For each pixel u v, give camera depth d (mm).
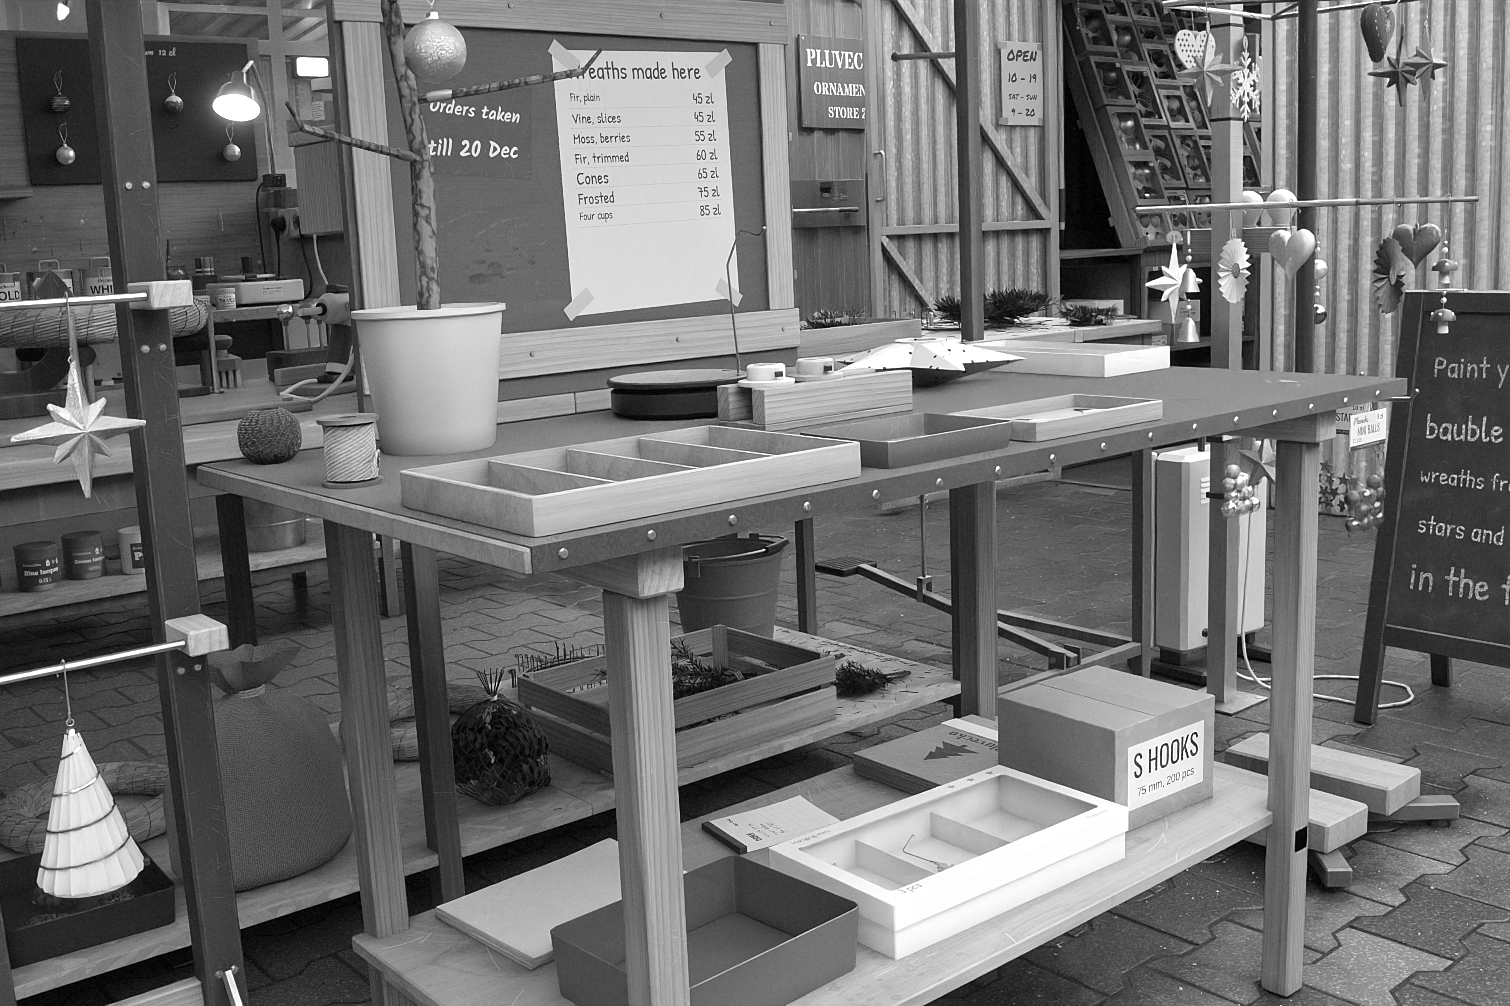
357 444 1347
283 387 2255
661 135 2150
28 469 1650
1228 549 3059
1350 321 4831
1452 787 2611
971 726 2203
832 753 2943
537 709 2539
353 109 1841
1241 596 3368
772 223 2292
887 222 5220
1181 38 2314
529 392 2057
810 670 2520
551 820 2190
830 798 2030
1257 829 1890
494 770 2208
